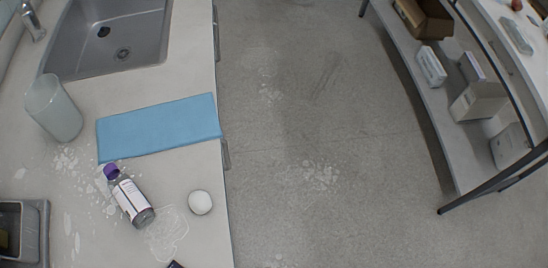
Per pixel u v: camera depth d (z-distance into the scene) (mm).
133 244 421
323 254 1269
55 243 403
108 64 792
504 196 1411
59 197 445
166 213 451
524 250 1225
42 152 483
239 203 1371
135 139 505
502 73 849
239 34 1893
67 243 407
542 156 1566
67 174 467
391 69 1822
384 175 1466
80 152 490
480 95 1166
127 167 484
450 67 1581
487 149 1311
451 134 1343
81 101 545
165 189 470
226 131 1547
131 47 825
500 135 1231
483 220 1340
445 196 1414
